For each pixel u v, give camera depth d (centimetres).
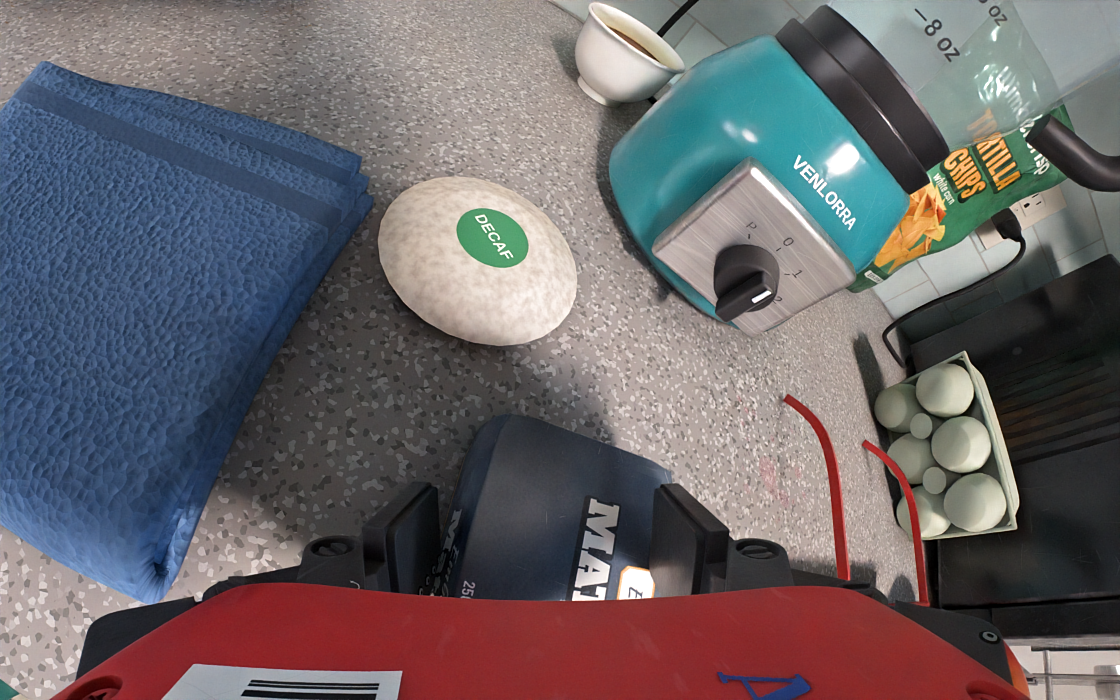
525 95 24.9
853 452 27.9
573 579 10.5
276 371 12.0
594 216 22.6
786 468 22.6
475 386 15.3
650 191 19.9
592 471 12.1
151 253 9.2
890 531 27.3
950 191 26.5
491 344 15.5
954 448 23.7
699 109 16.7
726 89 15.7
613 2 34.4
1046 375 26.0
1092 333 22.6
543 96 25.9
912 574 27.3
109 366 7.7
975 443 22.5
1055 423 23.5
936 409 26.0
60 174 8.1
